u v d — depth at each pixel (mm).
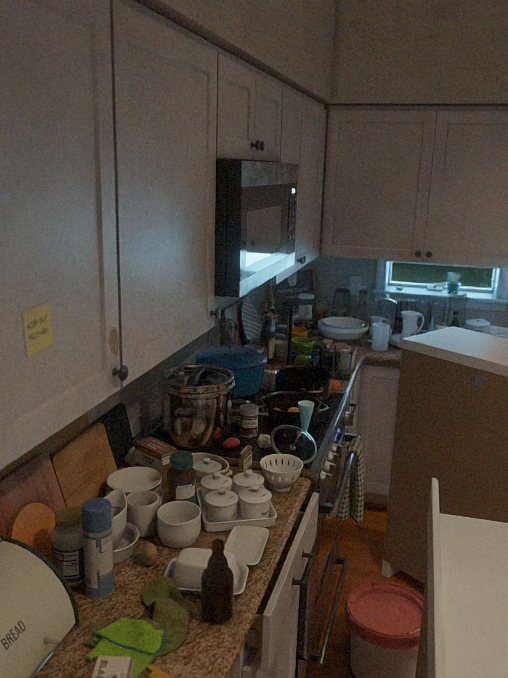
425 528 2807
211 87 1750
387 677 2334
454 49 3167
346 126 3419
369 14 3233
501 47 3110
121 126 1290
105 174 1248
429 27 3174
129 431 2128
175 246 1633
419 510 2817
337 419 2419
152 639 1268
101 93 1204
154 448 1921
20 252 1026
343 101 3367
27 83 1003
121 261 1346
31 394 1093
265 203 2115
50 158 1080
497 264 3374
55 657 1255
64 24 1081
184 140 1622
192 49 1599
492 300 3702
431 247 3444
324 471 2117
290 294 3864
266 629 1459
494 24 3095
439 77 3216
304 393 2443
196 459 2054
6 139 968
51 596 1283
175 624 1337
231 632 1335
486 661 1275
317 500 1986
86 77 1162
